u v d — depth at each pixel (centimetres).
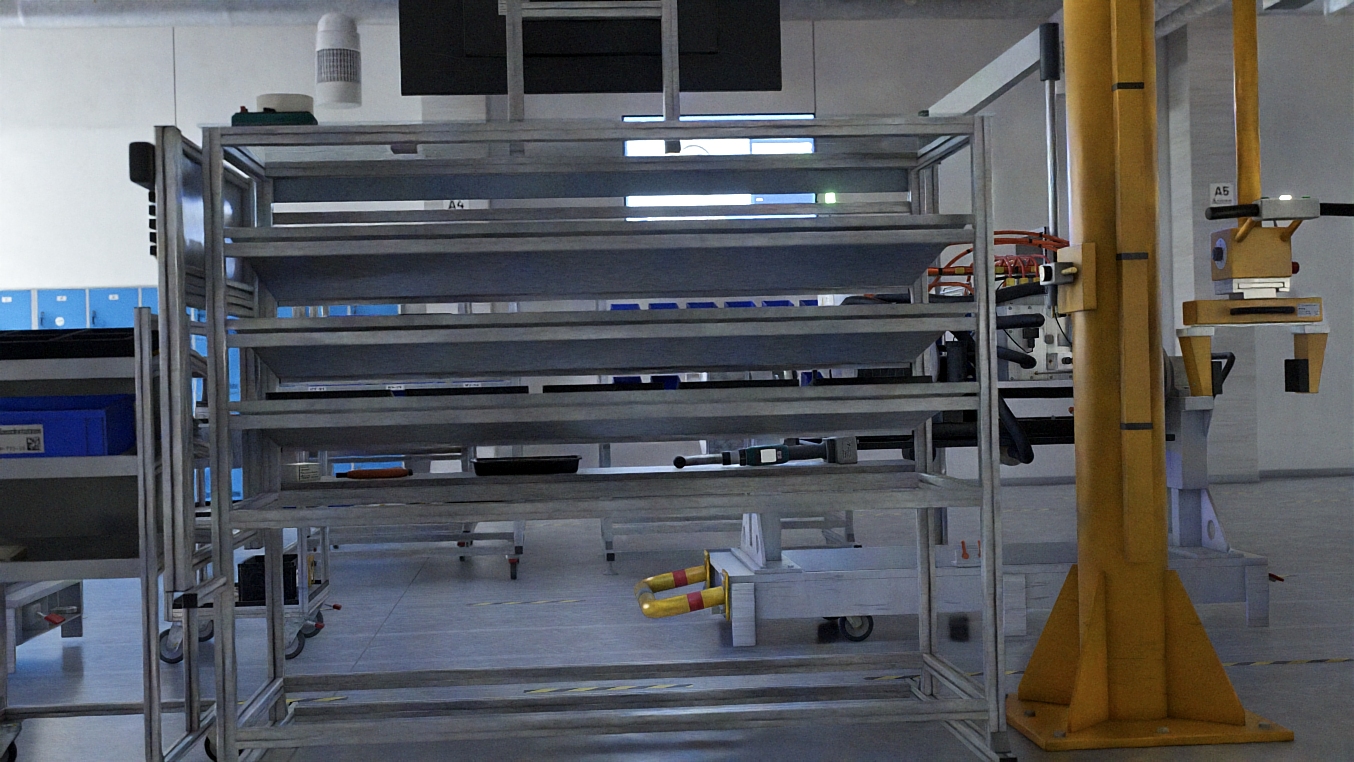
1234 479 1370.9
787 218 376.7
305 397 407.5
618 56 440.2
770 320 389.2
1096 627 446.0
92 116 1350.1
